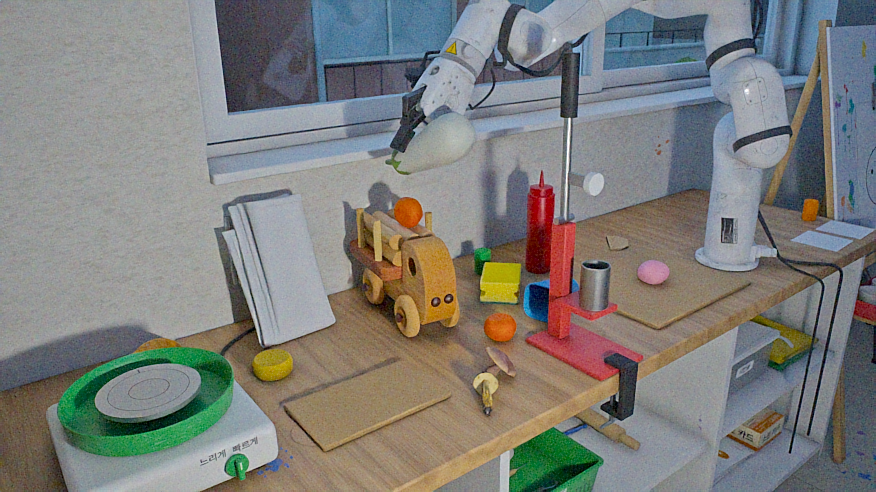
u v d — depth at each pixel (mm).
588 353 1004
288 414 880
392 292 1144
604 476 1251
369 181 1247
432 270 1019
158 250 1039
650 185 1806
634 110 1646
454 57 1073
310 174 1168
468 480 988
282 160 1137
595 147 1622
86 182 949
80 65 905
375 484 746
